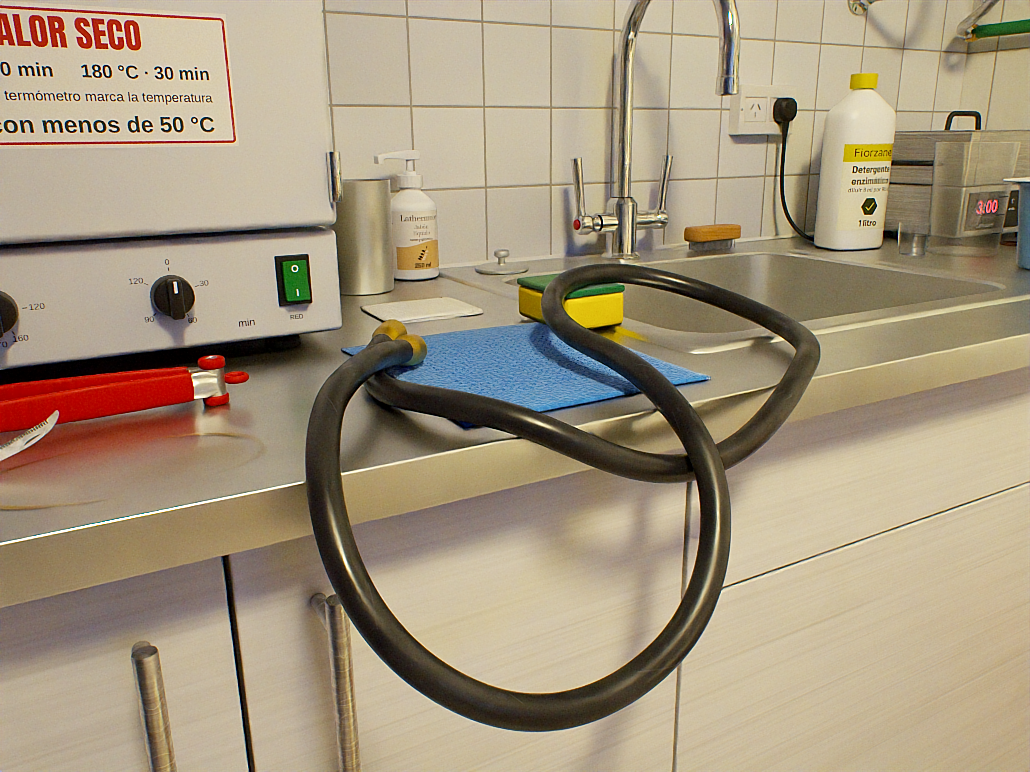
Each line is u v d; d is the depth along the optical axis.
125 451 0.450
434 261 0.998
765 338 0.674
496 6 1.034
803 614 0.703
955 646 0.843
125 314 0.584
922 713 0.844
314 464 0.398
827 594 0.713
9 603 0.356
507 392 0.541
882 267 1.051
